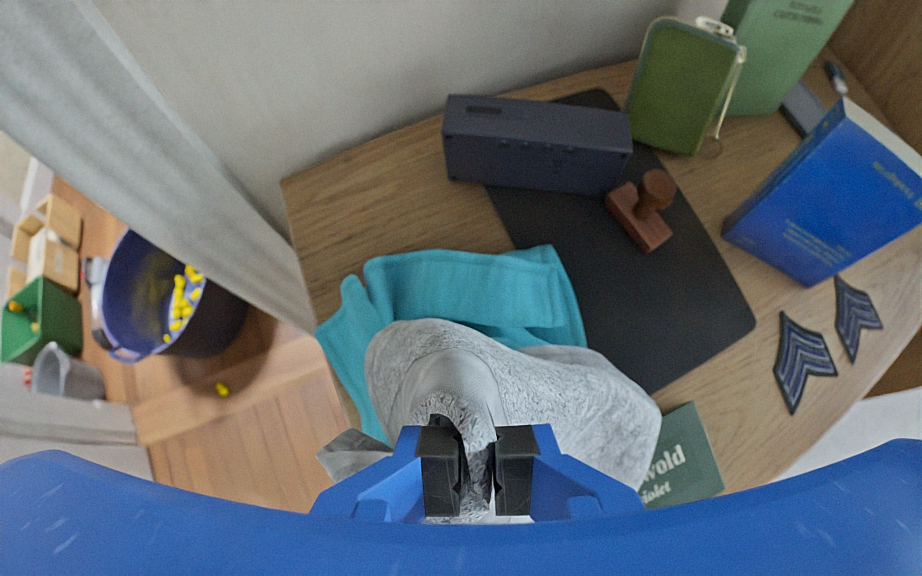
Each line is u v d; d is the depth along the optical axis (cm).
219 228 39.7
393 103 37.6
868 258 31.1
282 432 109.7
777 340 29.2
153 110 23.5
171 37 21.0
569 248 32.4
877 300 29.5
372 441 20.7
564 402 14.2
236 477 105.0
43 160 20.3
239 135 32.4
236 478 104.9
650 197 27.1
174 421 110.4
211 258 43.5
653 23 27.1
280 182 36.4
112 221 139.7
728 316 29.8
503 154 30.0
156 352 87.5
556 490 7.7
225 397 113.1
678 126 32.4
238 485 104.1
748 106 35.8
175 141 27.1
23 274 116.6
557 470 7.6
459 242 33.3
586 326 30.2
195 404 112.4
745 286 30.9
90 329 122.9
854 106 16.3
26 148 18.5
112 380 115.7
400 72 34.4
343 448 16.6
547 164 30.4
